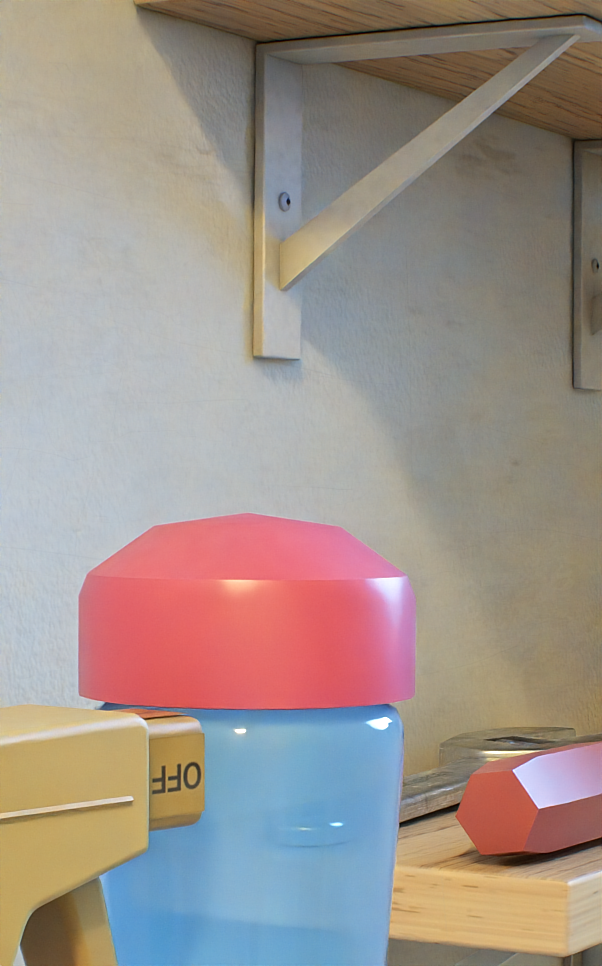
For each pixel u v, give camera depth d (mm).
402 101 790
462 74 762
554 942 610
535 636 897
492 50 717
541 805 621
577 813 638
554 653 912
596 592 943
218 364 704
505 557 872
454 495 836
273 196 716
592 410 932
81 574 652
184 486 692
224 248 703
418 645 819
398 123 789
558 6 647
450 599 837
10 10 610
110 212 653
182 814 370
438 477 825
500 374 862
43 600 638
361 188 705
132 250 663
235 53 702
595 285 918
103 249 652
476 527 851
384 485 793
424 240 808
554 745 791
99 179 648
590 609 939
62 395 640
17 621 629
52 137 629
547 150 887
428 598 823
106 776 351
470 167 834
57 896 345
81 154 640
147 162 667
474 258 840
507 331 865
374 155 776
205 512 703
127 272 662
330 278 756
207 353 699
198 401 696
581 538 928
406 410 803
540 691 904
